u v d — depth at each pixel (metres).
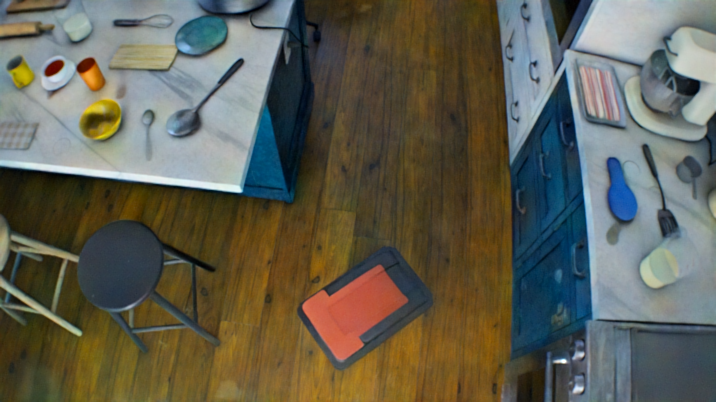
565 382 1.242
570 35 1.536
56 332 1.998
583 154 1.339
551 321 1.436
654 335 1.081
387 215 2.256
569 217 1.469
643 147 1.332
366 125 2.477
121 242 1.506
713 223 1.227
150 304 2.069
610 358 1.072
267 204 2.284
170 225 2.238
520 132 2.135
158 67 1.468
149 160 1.322
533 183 1.883
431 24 2.813
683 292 1.136
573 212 1.441
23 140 1.358
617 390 1.027
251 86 1.434
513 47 2.379
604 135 1.359
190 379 1.927
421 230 2.222
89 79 1.384
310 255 2.172
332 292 1.578
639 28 1.352
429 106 2.532
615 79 1.443
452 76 2.627
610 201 1.252
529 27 2.095
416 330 2.022
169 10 1.605
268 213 2.263
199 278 2.124
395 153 2.403
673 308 1.118
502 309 2.055
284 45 1.738
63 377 1.907
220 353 1.978
